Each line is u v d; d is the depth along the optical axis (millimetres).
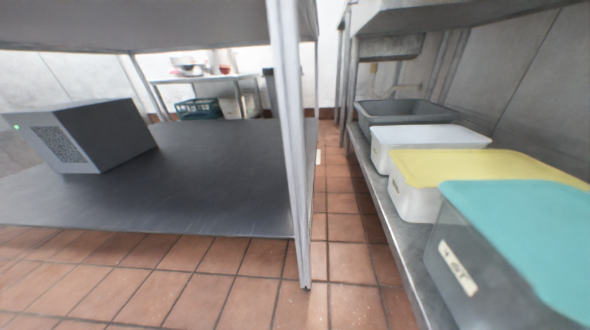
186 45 1256
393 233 421
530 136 688
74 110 724
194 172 778
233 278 600
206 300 547
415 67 1546
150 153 988
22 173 856
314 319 492
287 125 264
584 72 547
